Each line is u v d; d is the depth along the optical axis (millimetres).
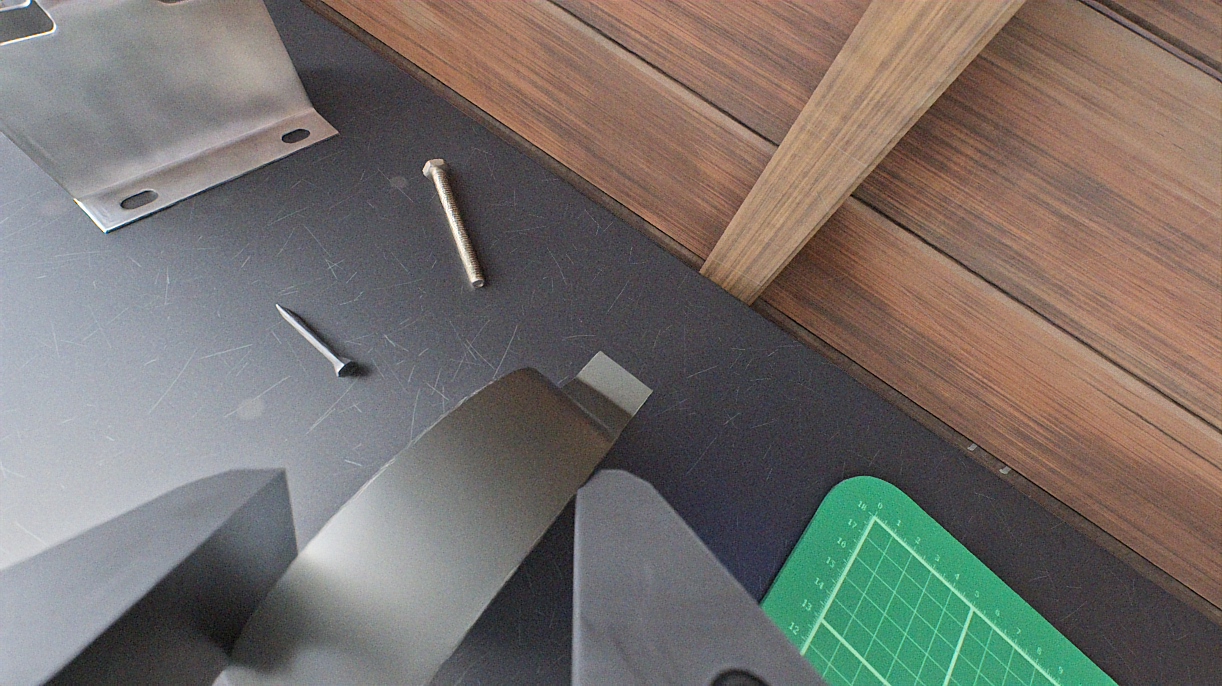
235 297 182
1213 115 191
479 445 90
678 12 275
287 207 204
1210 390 262
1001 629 189
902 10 152
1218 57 180
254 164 208
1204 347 249
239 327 177
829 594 180
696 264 415
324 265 196
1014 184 244
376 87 247
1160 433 294
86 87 168
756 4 251
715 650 60
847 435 217
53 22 165
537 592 160
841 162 196
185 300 177
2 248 170
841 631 175
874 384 399
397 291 198
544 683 150
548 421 103
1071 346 287
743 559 181
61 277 171
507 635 153
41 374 156
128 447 152
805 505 197
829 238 325
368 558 77
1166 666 202
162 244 184
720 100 299
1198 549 339
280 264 192
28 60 155
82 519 142
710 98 301
